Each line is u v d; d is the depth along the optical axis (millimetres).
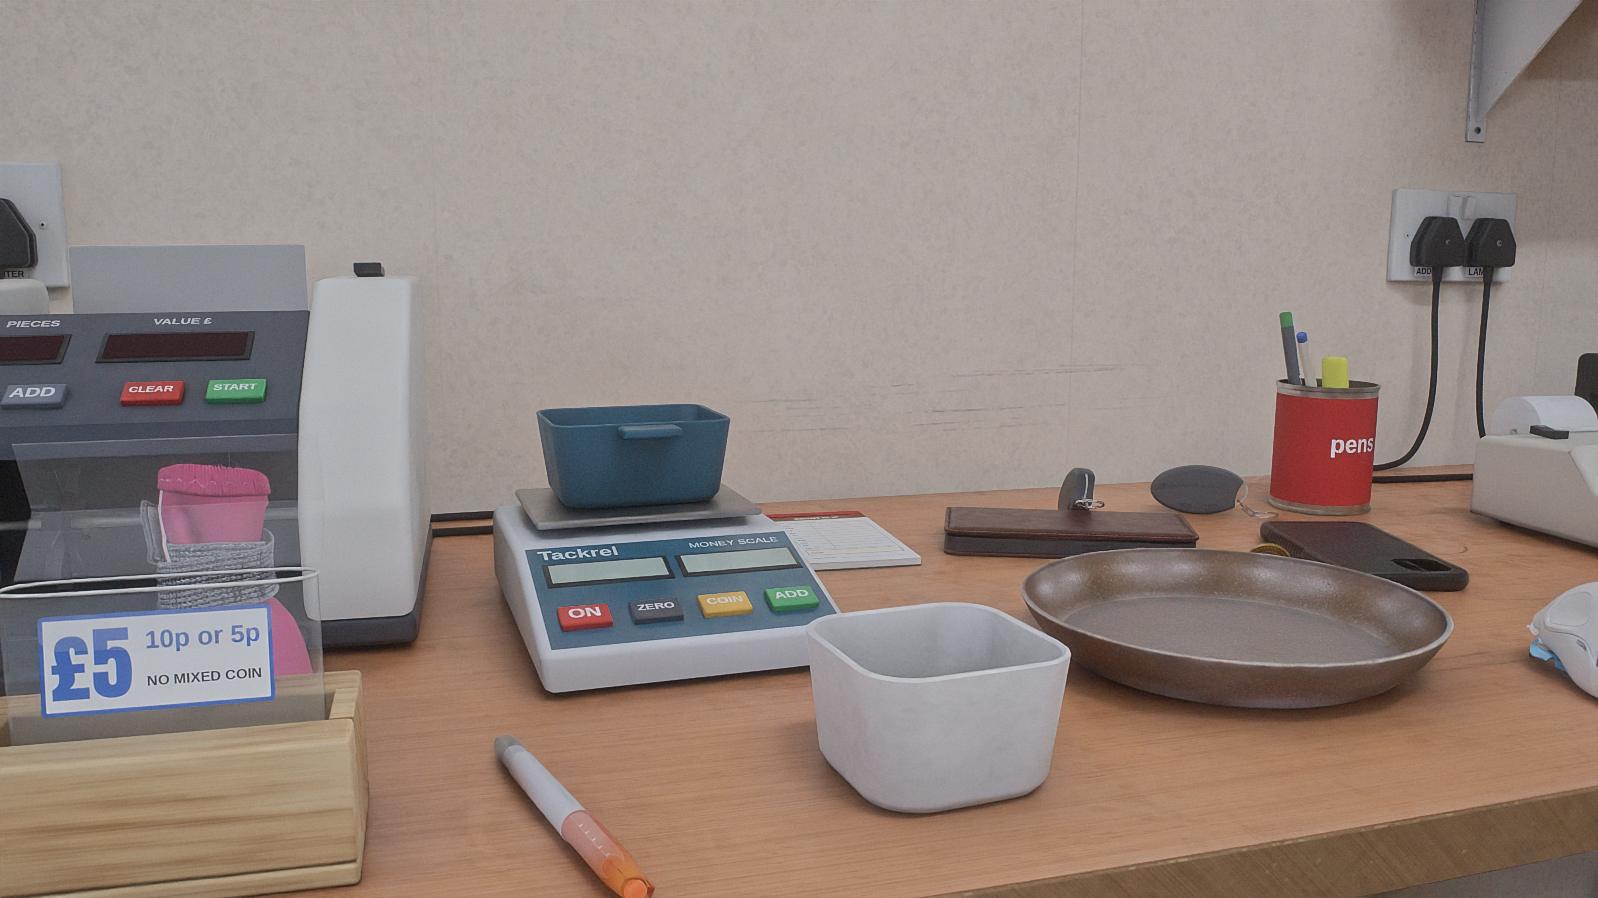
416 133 905
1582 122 1199
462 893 388
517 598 631
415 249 918
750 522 697
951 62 1009
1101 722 534
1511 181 1186
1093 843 423
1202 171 1089
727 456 1011
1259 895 424
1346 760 492
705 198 972
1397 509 982
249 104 870
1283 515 959
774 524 692
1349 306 1156
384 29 887
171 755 370
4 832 359
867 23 985
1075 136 1050
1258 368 1138
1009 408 1074
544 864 408
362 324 664
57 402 595
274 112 876
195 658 393
